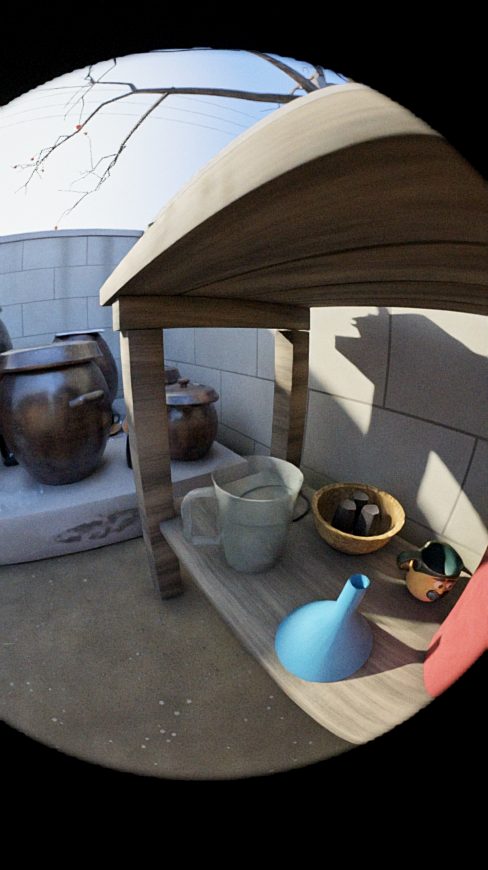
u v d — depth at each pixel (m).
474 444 0.285
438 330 0.318
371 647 0.174
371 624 0.206
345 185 0.062
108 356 1.153
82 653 0.336
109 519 0.626
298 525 0.405
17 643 0.313
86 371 0.615
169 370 0.945
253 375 0.785
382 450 0.455
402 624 0.190
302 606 0.247
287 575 0.307
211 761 0.133
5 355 0.511
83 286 1.378
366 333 0.448
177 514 0.449
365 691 0.125
